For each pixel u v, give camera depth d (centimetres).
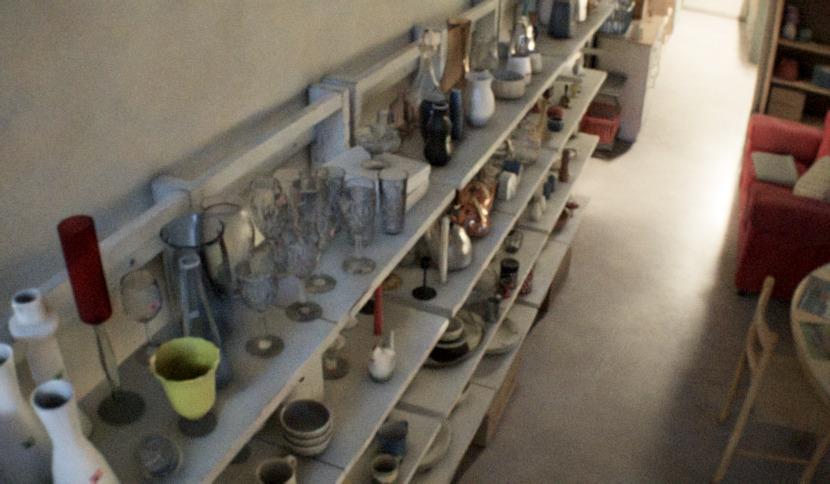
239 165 145.1
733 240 463.8
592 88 373.8
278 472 146.6
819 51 598.4
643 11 629.2
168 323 132.5
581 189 522.3
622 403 331.5
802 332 256.7
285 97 173.8
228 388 118.0
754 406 263.9
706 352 363.1
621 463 298.6
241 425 110.7
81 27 109.2
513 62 247.9
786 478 284.6
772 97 642.3
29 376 114.3
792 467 290.0
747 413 262.9
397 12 221.0
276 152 171.7
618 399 333.9
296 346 128.1
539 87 250.3
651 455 302.0
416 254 223.6
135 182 131.4
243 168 146.7
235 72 152.7
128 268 131.3
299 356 125.8
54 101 108.0
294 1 166.8
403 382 178.8
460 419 277.2
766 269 386.3
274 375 121.3
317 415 159.3
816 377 236.7
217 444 106.9
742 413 264.0
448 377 239.5
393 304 206.9
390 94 230.3
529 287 348.9
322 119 173.0
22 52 99.1
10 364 85.9
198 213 135.6
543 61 277.9
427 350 190.3
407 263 223.3
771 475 287.0
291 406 158.1
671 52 861.1
